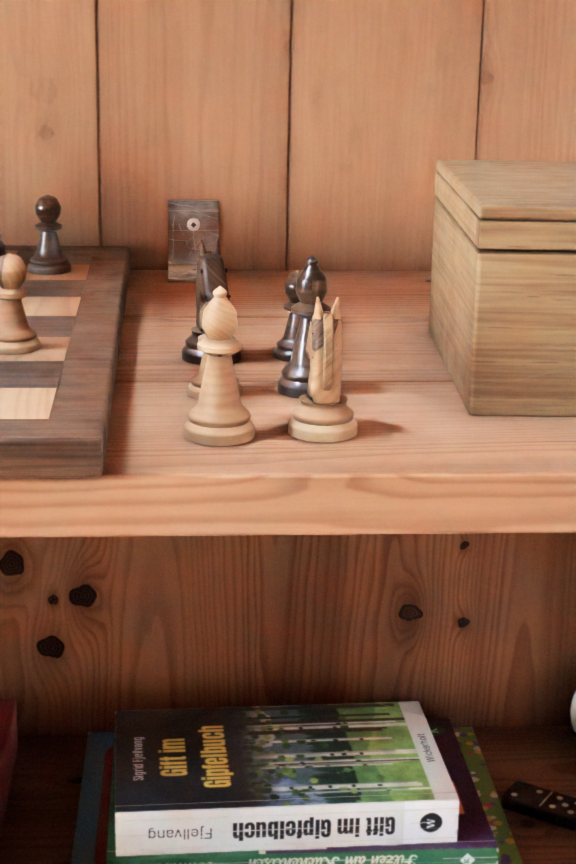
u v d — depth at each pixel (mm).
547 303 602
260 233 902
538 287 600
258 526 546
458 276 649
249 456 559
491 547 959
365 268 913
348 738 858
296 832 792
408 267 915
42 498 537
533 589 969
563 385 612
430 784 811
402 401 634
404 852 795
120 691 969
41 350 640
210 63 871
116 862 784
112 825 814
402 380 668
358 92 882
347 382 662
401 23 872
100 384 592
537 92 890
